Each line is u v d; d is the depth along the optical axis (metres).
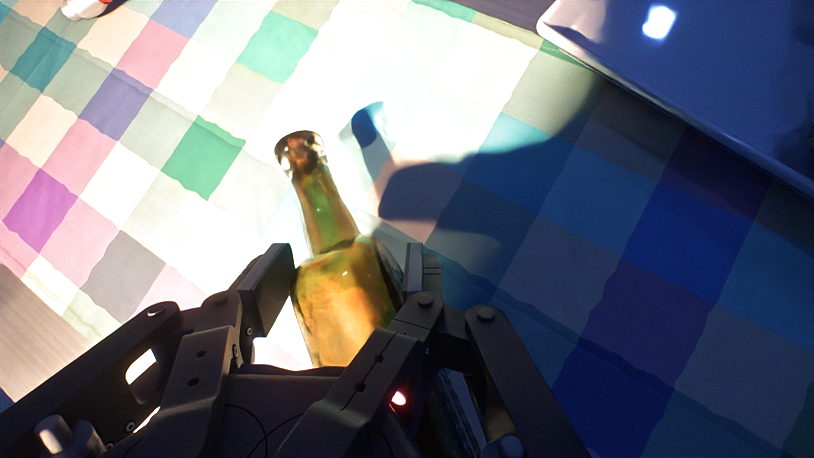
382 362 0.088
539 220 0.207
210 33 0.280
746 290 0.183
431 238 0.216
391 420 0.081
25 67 0.306
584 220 0.203
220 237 0.240
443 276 0.209
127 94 0.280
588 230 0.202
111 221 0.257
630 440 0.177
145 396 0.112
